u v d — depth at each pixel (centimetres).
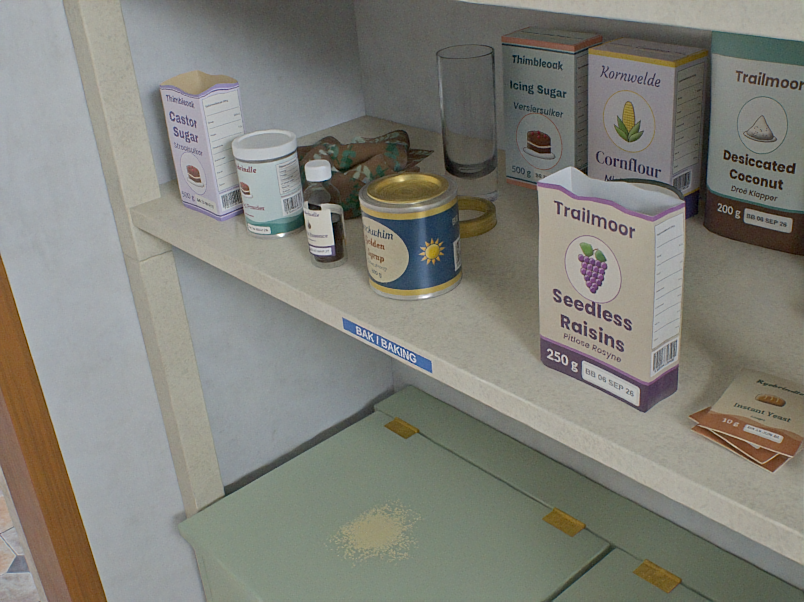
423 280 83.3
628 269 62.8
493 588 112.4
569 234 65.9
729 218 88.8
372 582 114.9
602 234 63.6
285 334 138.7
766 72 81.8
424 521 123.8
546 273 68.9
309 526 124.8
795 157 82.1
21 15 100.7
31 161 106.1
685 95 88.2
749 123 83.8
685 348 73.6
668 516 120.4
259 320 134.7
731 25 46.3
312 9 125.2
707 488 59.0
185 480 130.1
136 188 110.6
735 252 87.5
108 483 125.6
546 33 99.2
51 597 137.3
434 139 123.5
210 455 129.8
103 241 114.9
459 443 138.1
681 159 91.2
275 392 140.7
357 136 122.9
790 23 44.1
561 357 71.1
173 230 103.7
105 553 128.6
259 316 134.5
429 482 130.8
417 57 123.9
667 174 90.6
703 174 98.0
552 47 96.0
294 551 120.8
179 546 137.0
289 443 145.7
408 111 129.2
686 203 94.0
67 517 122.9
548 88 98.3
